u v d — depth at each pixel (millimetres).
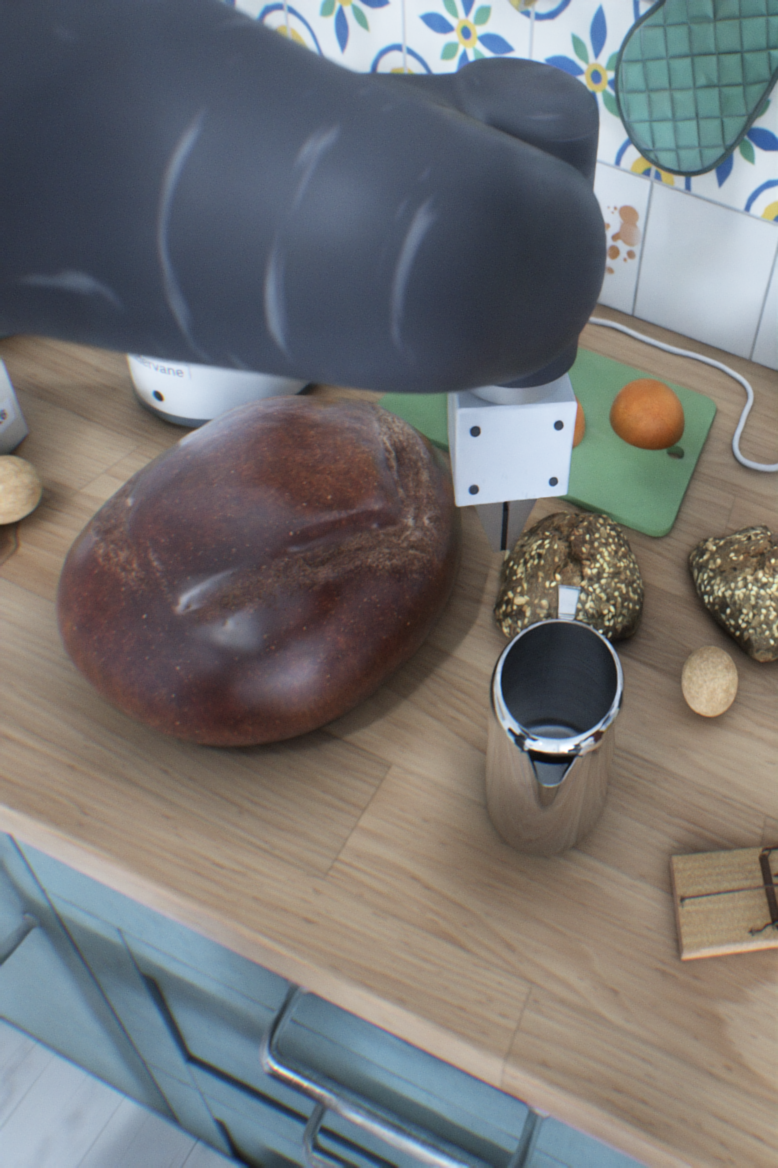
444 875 404
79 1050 765
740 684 532
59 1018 719
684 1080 361
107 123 150
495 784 403
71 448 559
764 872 427
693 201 780
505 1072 352
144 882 375
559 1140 441
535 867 416
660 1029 374
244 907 374
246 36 171
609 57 733
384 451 512
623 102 683
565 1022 368
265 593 414
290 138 173
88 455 558
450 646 505
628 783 462
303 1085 405
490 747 397
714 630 562
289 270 179
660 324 860
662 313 852
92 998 613
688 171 703
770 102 710
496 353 241
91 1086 457
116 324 172
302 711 412
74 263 155
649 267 830
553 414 415
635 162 776
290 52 177
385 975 366
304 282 182
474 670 496
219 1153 447
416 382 220
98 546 422
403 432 539
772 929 411
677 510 638
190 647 396
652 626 552
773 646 539
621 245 827
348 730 450
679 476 668
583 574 524
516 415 406
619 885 418
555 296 260
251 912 373
